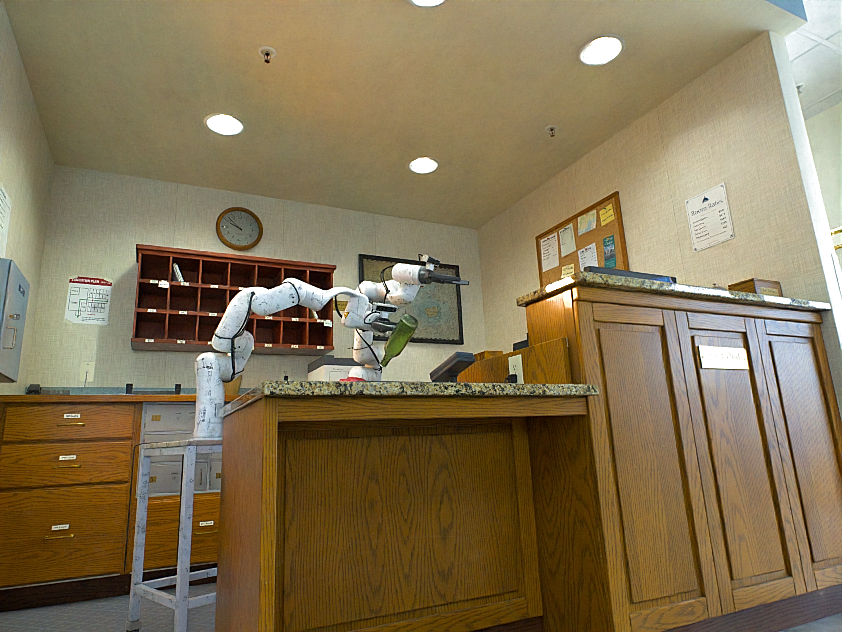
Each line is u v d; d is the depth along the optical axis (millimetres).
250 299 1891
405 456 1576
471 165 3501
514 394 1382
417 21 2293
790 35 3031
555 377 1647
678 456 1663
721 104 2608
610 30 2391
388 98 2791
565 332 1651
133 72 2522
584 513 1525
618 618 1418
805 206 2235
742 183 2486
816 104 3686
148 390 3188
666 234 2843
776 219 2338
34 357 3001
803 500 1862
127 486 2559
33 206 2828
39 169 2900
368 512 1492
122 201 3388
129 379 3178
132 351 3219
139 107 2776
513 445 1745
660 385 1689
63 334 3086
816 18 2913
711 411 1763
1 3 2084
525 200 3976
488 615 1570
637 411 1622
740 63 2534
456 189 3823
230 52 2423
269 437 1142
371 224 4125
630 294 1701
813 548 1826
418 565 1518
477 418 1705
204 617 2124
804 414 1977
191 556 2605
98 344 3150
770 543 1741
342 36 2358
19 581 2309
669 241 2823
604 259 3202
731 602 1603
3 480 2364
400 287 2176
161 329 3306
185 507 1633
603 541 1458
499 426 1748
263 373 3520
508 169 3574
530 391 1403
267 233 3750
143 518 1871
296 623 1350
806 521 1846
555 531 1627
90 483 2504
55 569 2371
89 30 2264
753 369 1904
